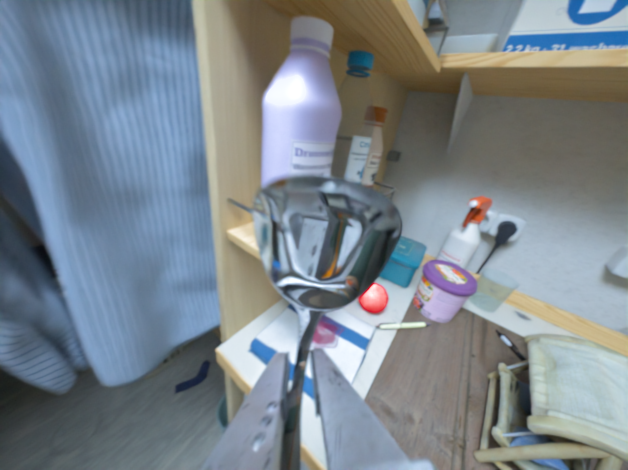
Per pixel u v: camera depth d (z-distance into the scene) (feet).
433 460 0.964
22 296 0.792
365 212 0.274
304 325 0.341
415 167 2.328
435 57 1.109
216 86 0.739
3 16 0.545
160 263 1.186
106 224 0.897
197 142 1.043
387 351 1.401
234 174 0.925
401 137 2.323
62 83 0.708
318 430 1.005
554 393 0.867
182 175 1.048
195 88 0.947
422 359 1.387
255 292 1.378
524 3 1.224
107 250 0.900
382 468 0.176
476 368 1.386
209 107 0.754
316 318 0.339
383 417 1.078
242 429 0.230
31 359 0.843
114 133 0.837
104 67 0.759
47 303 0.873
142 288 1.103
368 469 0.176
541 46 1.239
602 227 1.686
